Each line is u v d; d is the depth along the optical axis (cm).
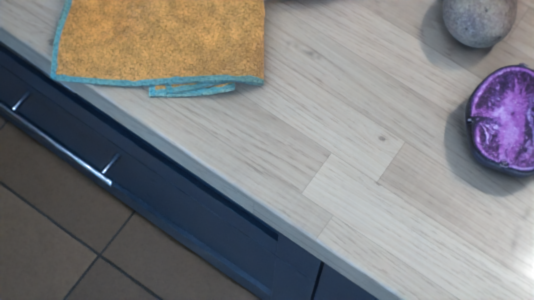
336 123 75.2
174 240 165.6
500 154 70.8
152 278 163.0
